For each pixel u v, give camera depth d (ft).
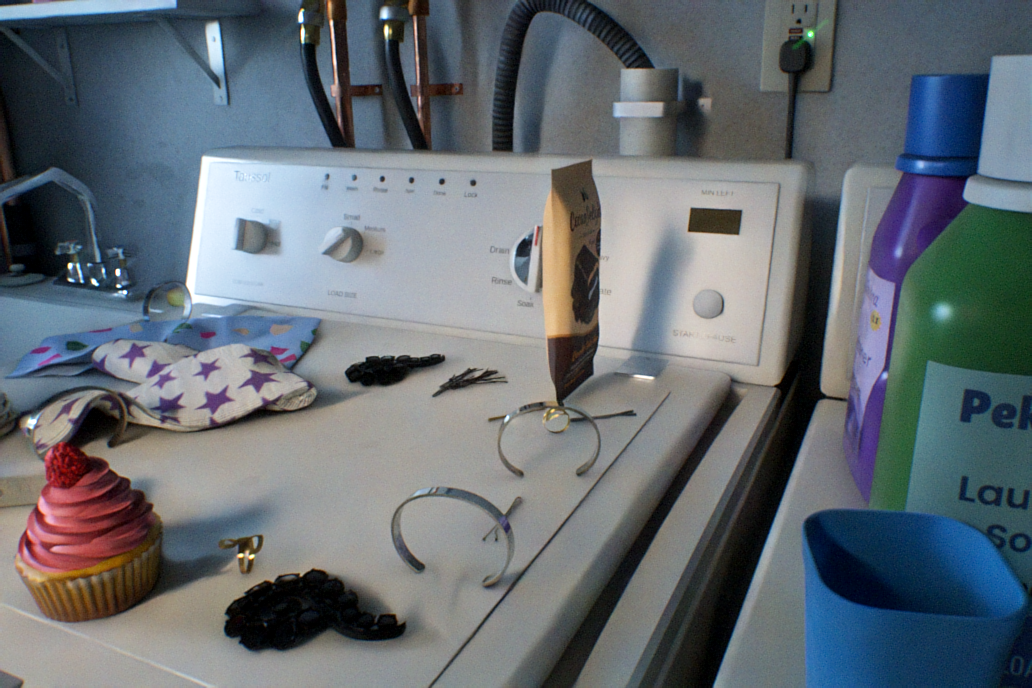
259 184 3.114
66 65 4.375
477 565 1.430
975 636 0.824
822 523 1.022
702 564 1.559
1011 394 1.022
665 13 3.001
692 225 2.419
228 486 1.723
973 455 1.056
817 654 0.925
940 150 1.596
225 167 3.190
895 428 1.156
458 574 1.406
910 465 1.117
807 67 2.785
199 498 1.677
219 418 1.989
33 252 4.727
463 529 1.543
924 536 1.013
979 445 1.050
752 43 2.900
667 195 2.459
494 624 1.284
